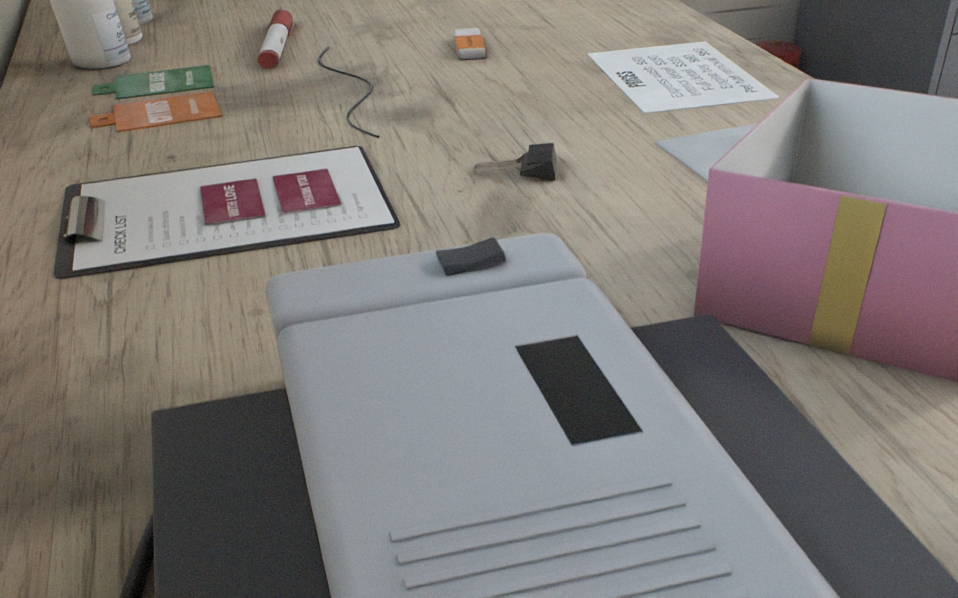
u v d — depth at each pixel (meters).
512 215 0.610
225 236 0.599
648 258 0.558
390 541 0.298
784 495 0.358
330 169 0.673
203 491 0.374
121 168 0.697
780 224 0.445
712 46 0.857
